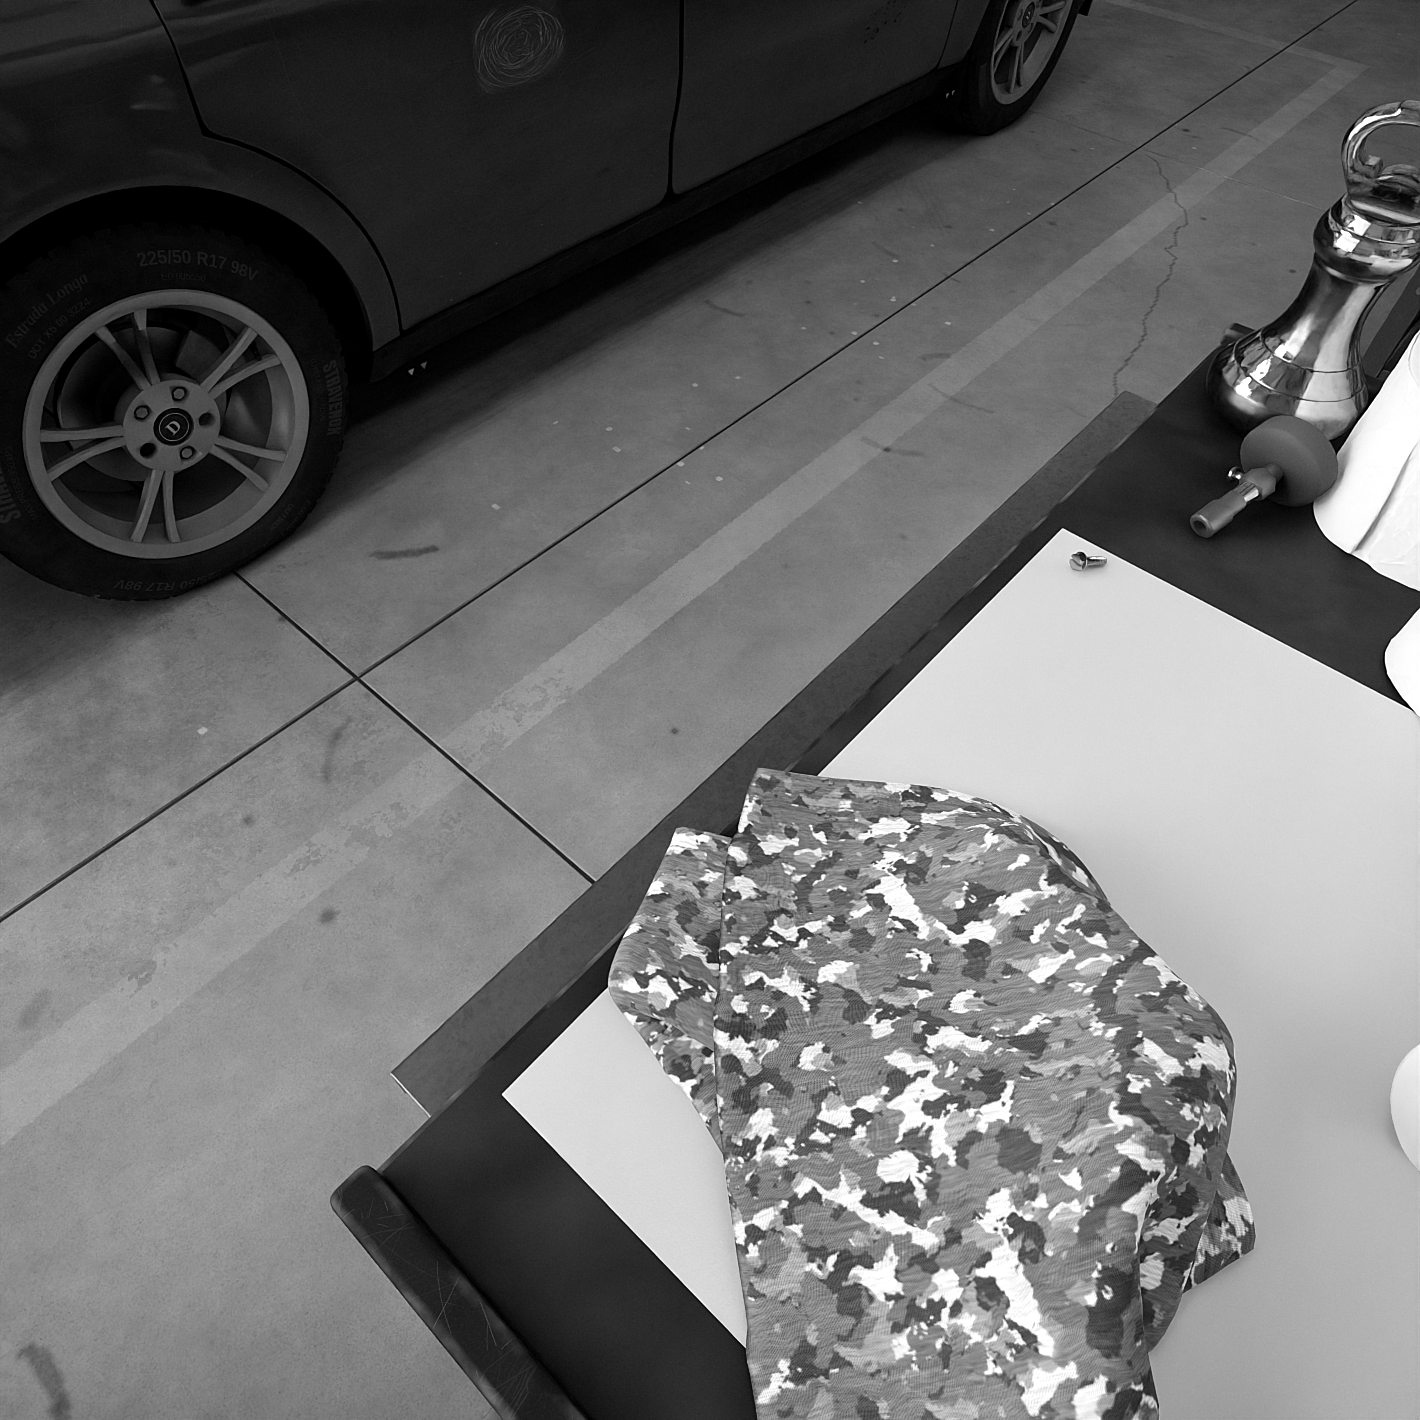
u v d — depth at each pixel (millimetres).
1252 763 435
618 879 436
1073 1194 276
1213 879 398
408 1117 1248
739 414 2190
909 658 468
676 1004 338
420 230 1731
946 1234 292
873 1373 283
